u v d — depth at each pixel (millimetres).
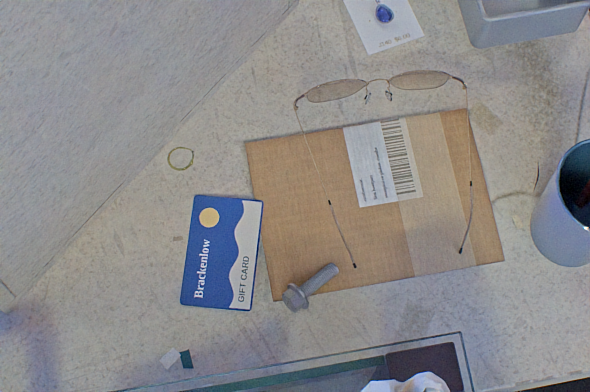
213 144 812
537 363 760
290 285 753
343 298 773
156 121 760
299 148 807
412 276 775
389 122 816
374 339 763
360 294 775
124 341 759
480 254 782
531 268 784
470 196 772
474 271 782
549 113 827
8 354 753
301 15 851
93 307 767
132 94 691
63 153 661
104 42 607
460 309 772
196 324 764
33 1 512
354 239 784
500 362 760
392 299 774
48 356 754
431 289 777
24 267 730
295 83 830
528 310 773
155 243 784
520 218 797
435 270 777
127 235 786
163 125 777
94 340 758
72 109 630
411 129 814
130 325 763
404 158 806
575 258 759
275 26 840
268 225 786
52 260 767
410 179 801
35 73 562
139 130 744
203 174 803
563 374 758
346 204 793
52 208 704
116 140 720
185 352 756
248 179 803
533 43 848
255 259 776
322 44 842
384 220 789
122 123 709
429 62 839
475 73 837
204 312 767
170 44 689
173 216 791
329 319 768
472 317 771
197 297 769
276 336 763
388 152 808
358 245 782
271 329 764
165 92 738
